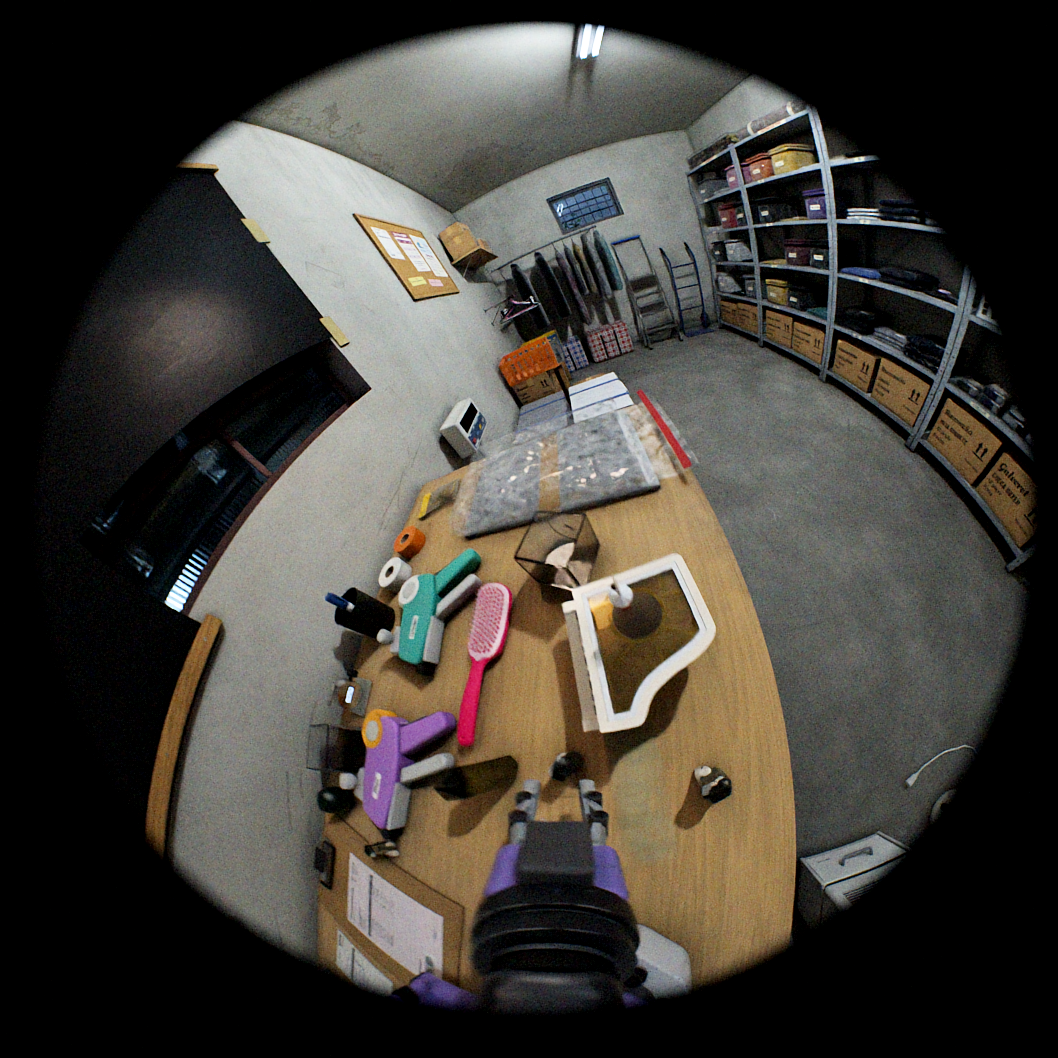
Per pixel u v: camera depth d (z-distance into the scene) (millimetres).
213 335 233
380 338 717
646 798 154
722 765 144
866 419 869
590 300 2630
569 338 2979
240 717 206
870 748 266
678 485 364
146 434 148
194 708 148
